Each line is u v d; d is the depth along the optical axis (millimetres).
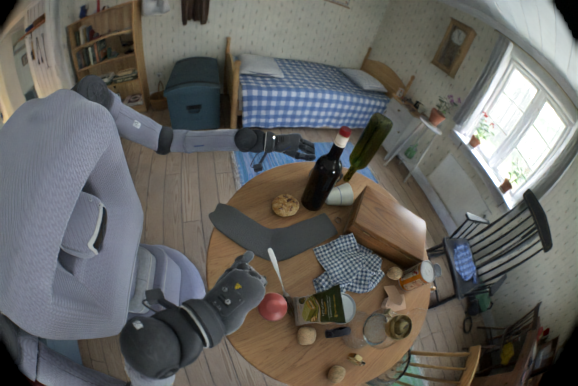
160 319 159
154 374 98
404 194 1913
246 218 575
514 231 928
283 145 570
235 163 1683
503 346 481
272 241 551
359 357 326
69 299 133
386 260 582
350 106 1941
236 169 1645
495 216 1154
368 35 2171
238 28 1756
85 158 192
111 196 319
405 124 1827
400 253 532
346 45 2264
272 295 374
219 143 558
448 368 335
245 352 354
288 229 581
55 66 751
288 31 1947
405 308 462
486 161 1280
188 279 891
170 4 1241
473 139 1279
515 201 895
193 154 1649
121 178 329
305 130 2194
